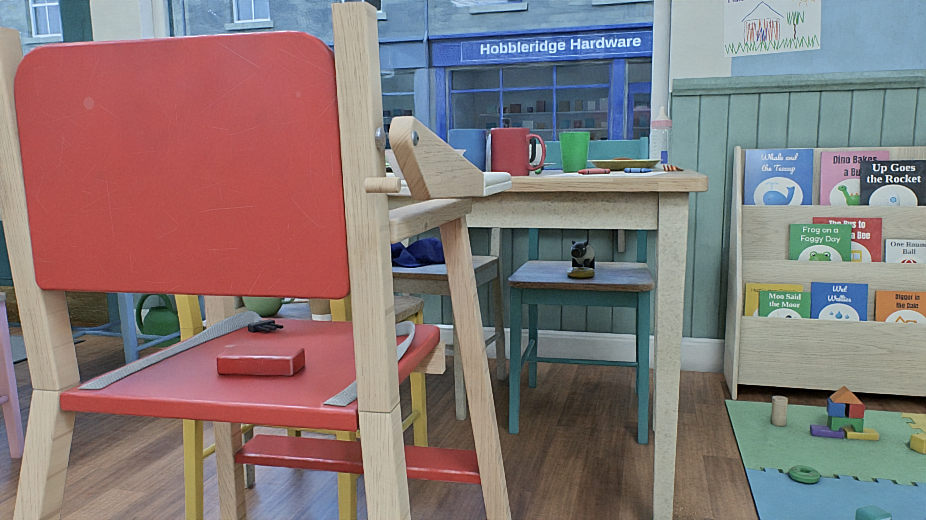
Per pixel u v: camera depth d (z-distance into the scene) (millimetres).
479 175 803
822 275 2177
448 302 2733
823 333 2124
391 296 581
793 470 1649
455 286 871
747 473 1682
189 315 1371
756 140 2353
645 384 1856
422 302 1621
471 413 924
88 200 596
